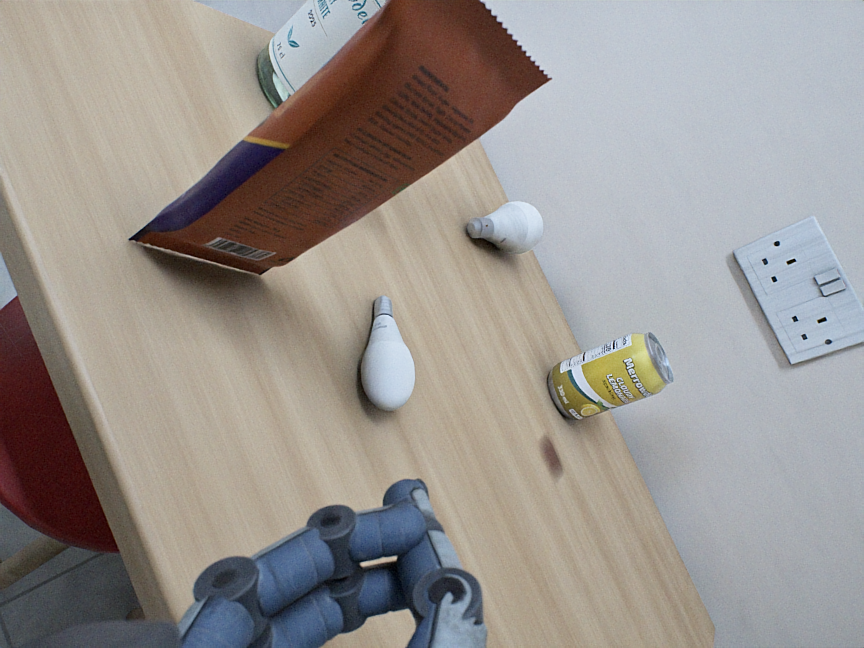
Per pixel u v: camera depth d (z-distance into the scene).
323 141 0.215
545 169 0.746
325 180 0.237
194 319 0.284
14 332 0.495
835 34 0.579
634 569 0.581
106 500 0.234
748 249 0.638
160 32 0.351
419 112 0.213
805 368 0.636
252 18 0.951
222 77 0.380
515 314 0.609
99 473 0.233
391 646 0.298
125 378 0.244
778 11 0.600
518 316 0.613
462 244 0.575
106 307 0.250
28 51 0.272
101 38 0.311
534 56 0.731
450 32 0.195
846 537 0.642
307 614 0.173
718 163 0.648
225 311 0.301
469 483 0.413
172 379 0.261
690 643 0.617
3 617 0.754
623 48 0.678
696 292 0.679
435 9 0.186
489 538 0.405
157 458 0.241
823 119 0.595
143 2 0.350
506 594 0.394
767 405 0.660
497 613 0.378
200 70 0.366
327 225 0.270
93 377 0.234
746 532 0.692
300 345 0.335
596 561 0.522
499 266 0.629
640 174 0.690
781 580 0.681
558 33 0.712
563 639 0.427
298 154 0.219
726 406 0.682
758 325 0.652
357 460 0.333
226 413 0.276
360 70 0.194
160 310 0.271
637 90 0.678
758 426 0.668
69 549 0.842
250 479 0.272
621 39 0.678
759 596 0.696
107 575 0.867
